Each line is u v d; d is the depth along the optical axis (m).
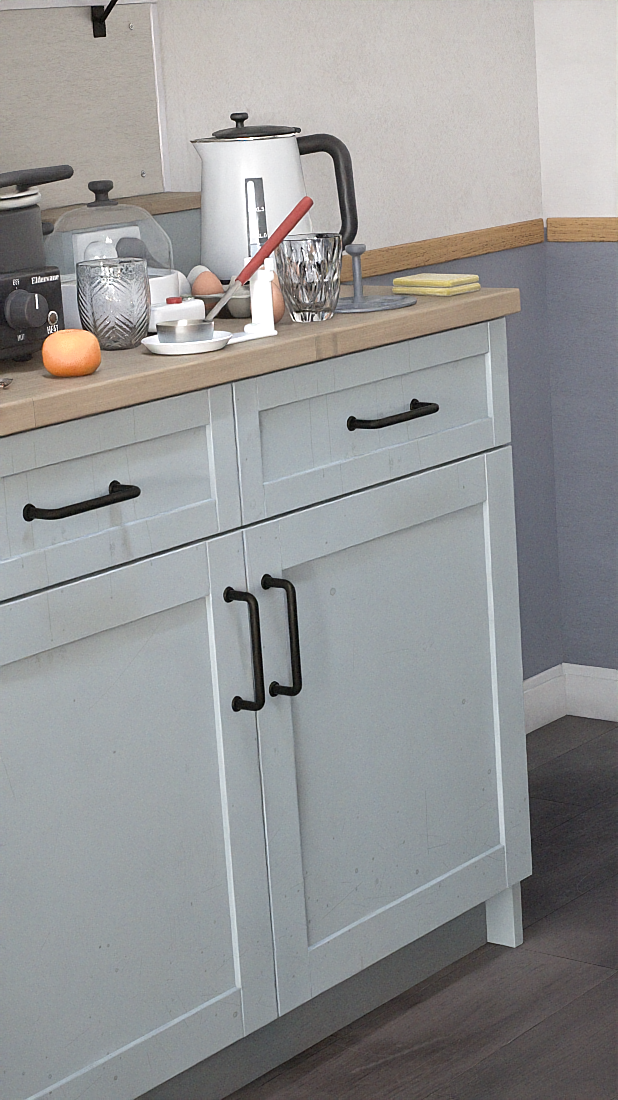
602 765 4.037
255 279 2.765
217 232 3.101
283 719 2.796
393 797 2.996
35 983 2.516
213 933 2.740
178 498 2.630
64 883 2.538
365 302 2.995
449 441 3.014
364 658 2.924
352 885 2.943
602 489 4.205
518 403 4.152
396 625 2.970
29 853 2.493
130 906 2.624
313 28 3.628
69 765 2.529
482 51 3.980
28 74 3.164
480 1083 2.866
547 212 4.156
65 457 2.475
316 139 3.138
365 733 2.938
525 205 4.118
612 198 4.070
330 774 2.889
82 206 3.220
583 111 4.070
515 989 3.135
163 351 2.654
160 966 2.672
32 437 2.435
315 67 3.639
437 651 3.045
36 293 2.607
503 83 4.036
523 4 4.063
